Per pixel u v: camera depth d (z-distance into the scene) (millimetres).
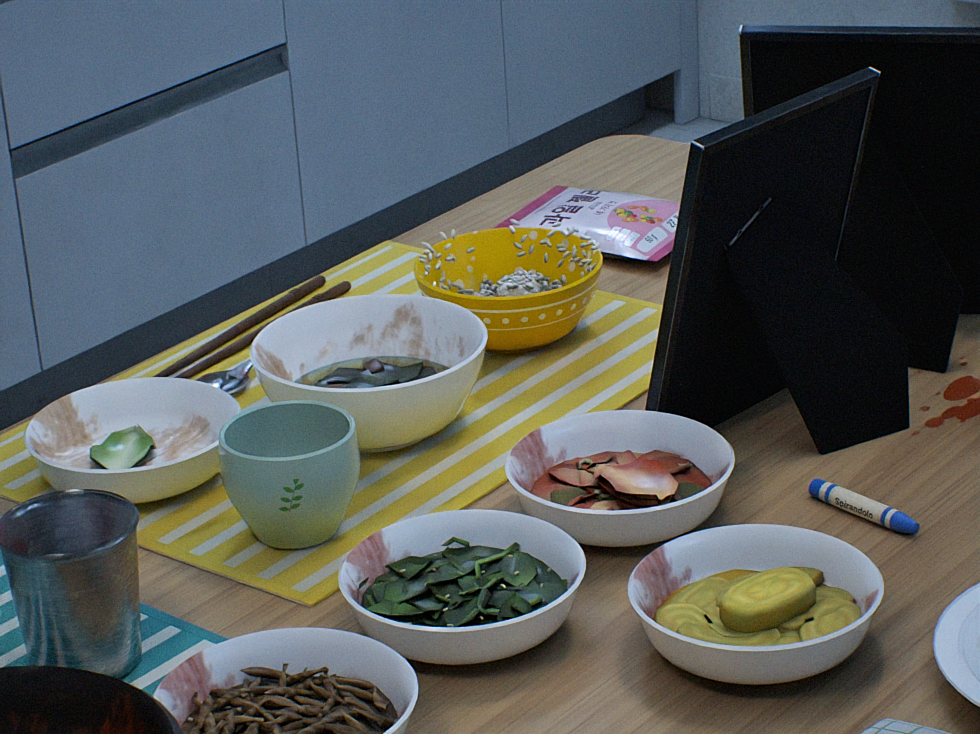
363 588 1275
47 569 1195
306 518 1330
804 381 1408
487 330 1543
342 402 1405
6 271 3098
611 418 1409
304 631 1207
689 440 1392
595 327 1602
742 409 1477
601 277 1683
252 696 1180
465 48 3713
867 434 1432
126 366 3414
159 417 1485
